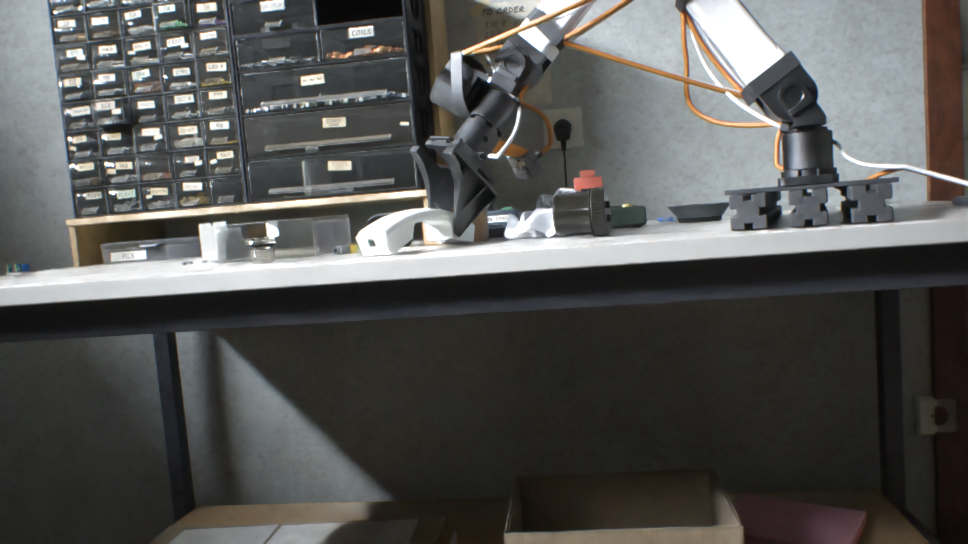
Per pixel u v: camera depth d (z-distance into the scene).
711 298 0.884
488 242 1.127
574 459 1.674
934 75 1.490
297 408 1.751
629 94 1.583
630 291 0.896
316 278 0.908
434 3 1.510
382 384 1.718
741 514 1.425
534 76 1.103
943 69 1.487
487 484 1.707
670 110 1.575
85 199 1.477
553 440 1.677
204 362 1.771
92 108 1.494
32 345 1.827
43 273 1.292
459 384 1.693
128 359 1.797
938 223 0.808
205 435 1.789
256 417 1.767
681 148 1.580
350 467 1.747
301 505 1.704
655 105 1.578
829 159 1.012
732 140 1.564
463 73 1.120
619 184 1.604
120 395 1.809
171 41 1.388
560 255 0.866
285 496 1.776
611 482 1.343
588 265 0.863
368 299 0.940
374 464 1.739
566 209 1.007
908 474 1.581
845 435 1.591
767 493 1.565
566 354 1.654
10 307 1.008
